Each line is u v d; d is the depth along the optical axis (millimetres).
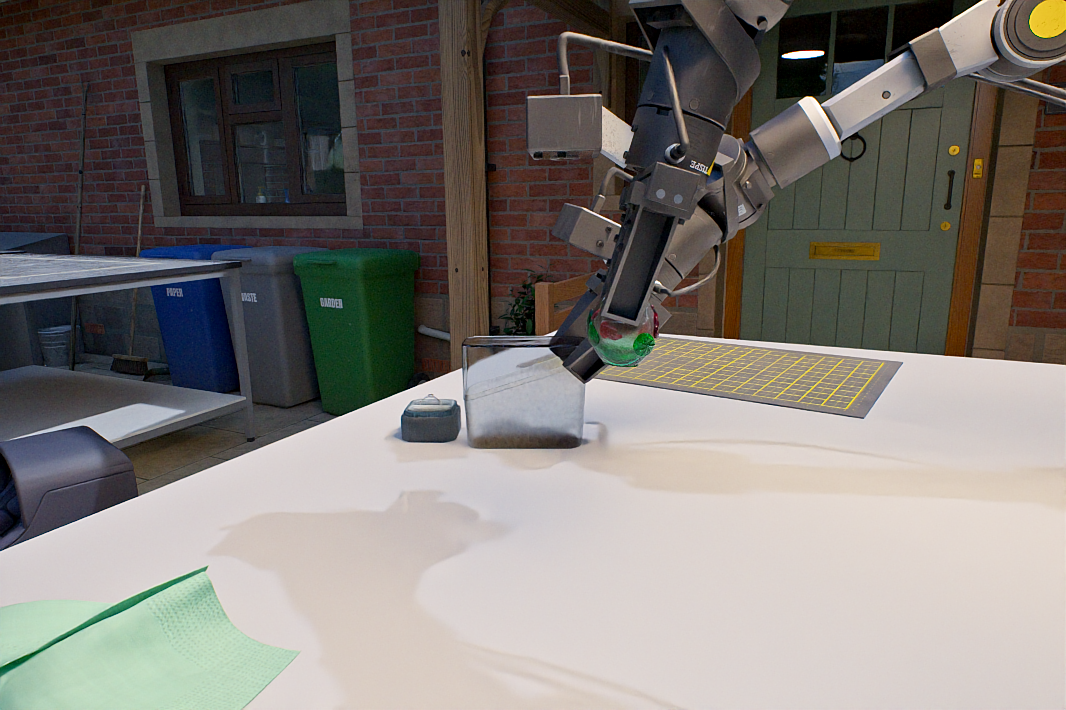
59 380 3721
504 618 394
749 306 3502
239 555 468
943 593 413
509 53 3476
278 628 388
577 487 572
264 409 3951
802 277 3374
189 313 4079
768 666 351
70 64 4930
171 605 349
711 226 625
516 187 3602
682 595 415
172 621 350
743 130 3301
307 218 4252
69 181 5188
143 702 316
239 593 423
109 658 327
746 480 581
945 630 378
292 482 589
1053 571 436
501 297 3771
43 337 4991
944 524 500
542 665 354
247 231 4496
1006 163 2678
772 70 3247
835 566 445
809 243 3322
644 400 814
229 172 4640
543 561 456
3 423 2998
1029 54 516
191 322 4093
